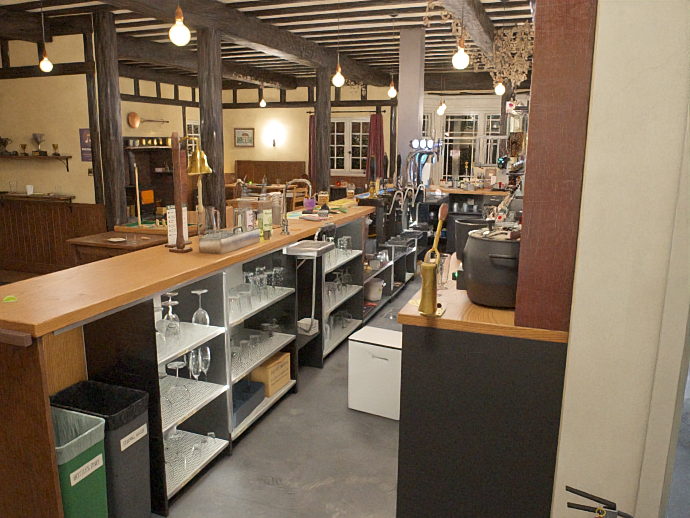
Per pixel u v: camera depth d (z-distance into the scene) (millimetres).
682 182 1535
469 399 2048
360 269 4827
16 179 6764
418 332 2068
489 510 2103
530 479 2023
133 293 2112
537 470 2008
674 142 1536
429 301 1937
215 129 5685
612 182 1611
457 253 3042
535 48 1752
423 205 7177
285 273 3531
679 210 1551
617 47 1541
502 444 2036
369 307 5337
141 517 2328
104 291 2085
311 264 3955
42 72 6291
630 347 1678
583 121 1744
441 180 8079
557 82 1748
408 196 5729
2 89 6574
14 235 6956
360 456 2943
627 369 1693
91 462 2020
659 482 1707
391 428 3236
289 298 3555
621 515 1684
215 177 5759
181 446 2835
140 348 2306
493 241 2071
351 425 3268
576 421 1777
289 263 3507
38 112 6442
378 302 5515
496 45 6807
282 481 2718
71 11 5773
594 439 1768
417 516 2217
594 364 1725
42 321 1733
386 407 3333
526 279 1897
